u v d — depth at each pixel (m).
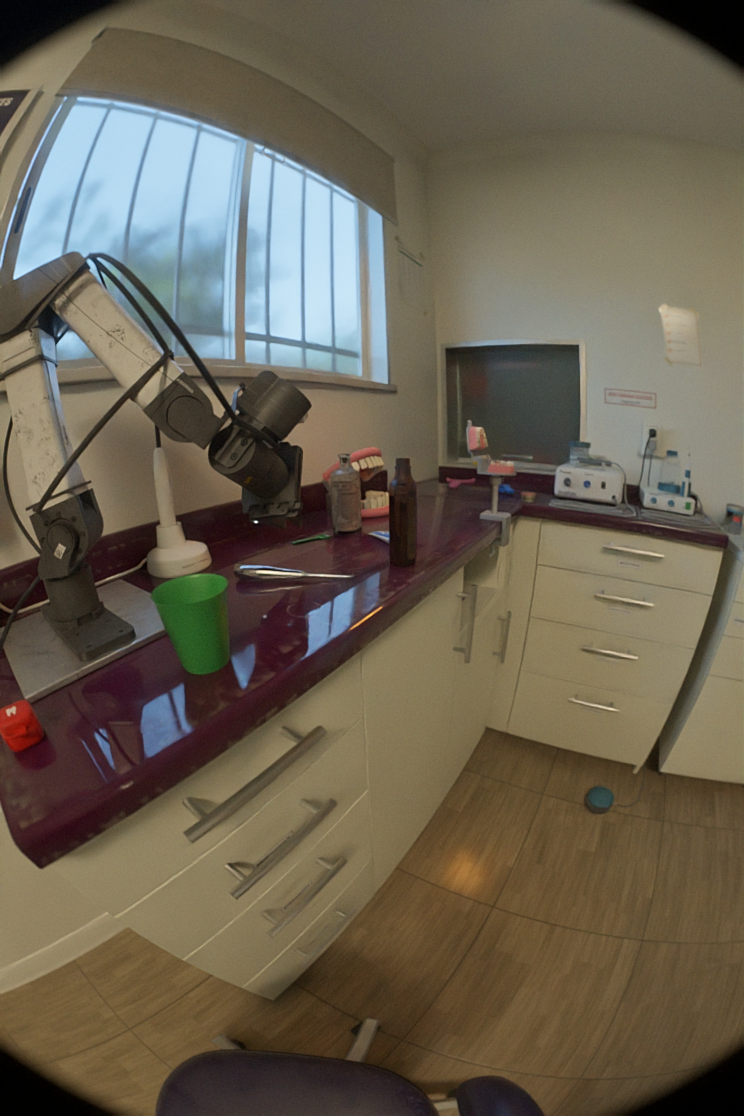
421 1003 0.425
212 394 0.678
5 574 0.385
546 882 0.715
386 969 0.527
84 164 0.287
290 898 0.406
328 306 0.994
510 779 1.111
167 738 0.232
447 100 0.634
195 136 0.429
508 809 0.992
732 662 0.712
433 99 0.637
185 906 0.249
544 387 1.355
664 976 0.291
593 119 0.538
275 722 0.344
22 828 0.125
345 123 0.642
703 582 0.770
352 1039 0.327
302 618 0.414
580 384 1.168
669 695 0.886
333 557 0.608
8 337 0.222
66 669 0.283
